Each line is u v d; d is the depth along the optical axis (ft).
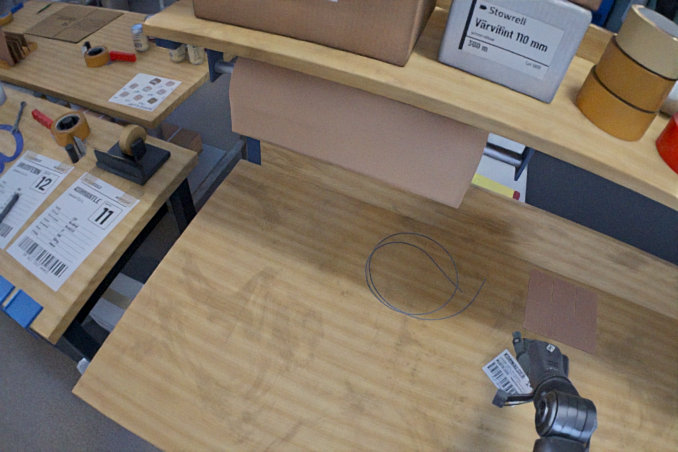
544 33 1.368
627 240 3.800
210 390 2.297
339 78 1.580
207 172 6.476
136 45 5.114
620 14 12.236
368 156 2.042
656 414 2.350
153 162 3.300
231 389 2.317
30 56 5.117
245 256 2.906
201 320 2.569
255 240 2.999
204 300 2.659
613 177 1.404
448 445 2.217
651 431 2.270
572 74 1.796
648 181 1.352
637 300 2.925
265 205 3.211
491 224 2.989
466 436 2.256
